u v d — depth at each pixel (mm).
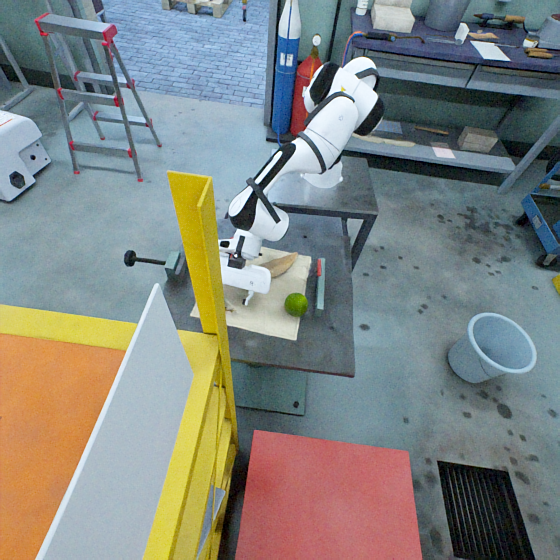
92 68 2565
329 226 1629
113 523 173
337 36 2279
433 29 1993
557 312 1836
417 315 1739
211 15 4349
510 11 2088
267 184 796
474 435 1394
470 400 1484
